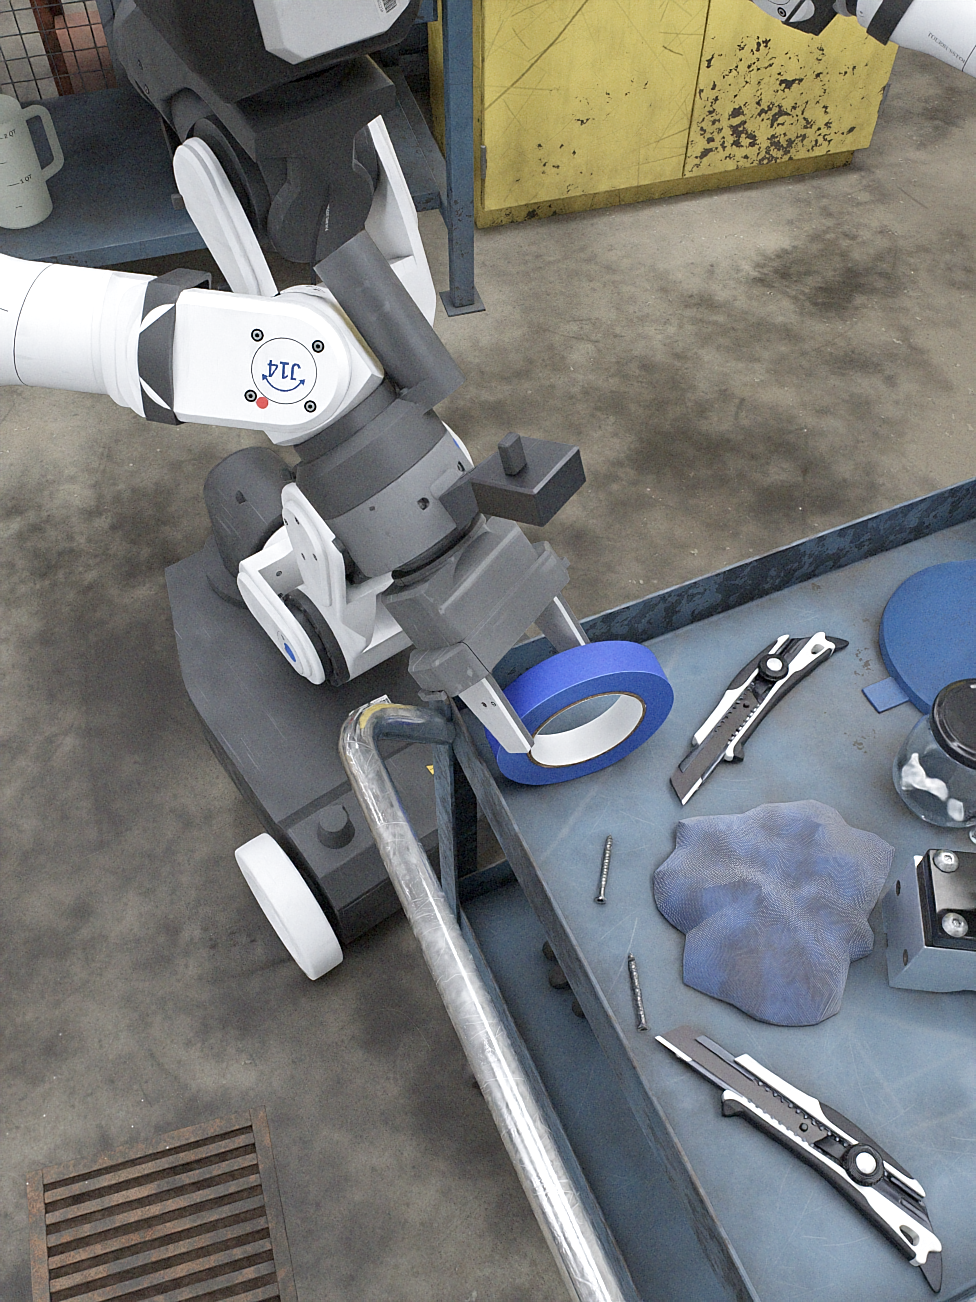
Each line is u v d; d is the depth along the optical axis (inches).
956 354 89.40
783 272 95.39
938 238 98.17
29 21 120.40
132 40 37.88
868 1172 24.23
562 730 31.47
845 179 103.30
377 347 23.84
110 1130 56.01
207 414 22.50
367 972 60.65
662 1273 35.75
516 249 97.20
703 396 86.57
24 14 121.29
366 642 53.20
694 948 27.33
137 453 83.07
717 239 98.03
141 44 37.37
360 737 26.98
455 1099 56.88
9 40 118.07
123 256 84.29
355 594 48.79
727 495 80.64
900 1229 24.24
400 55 106.87
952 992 27.22
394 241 40.84
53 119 93.28
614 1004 27.06
